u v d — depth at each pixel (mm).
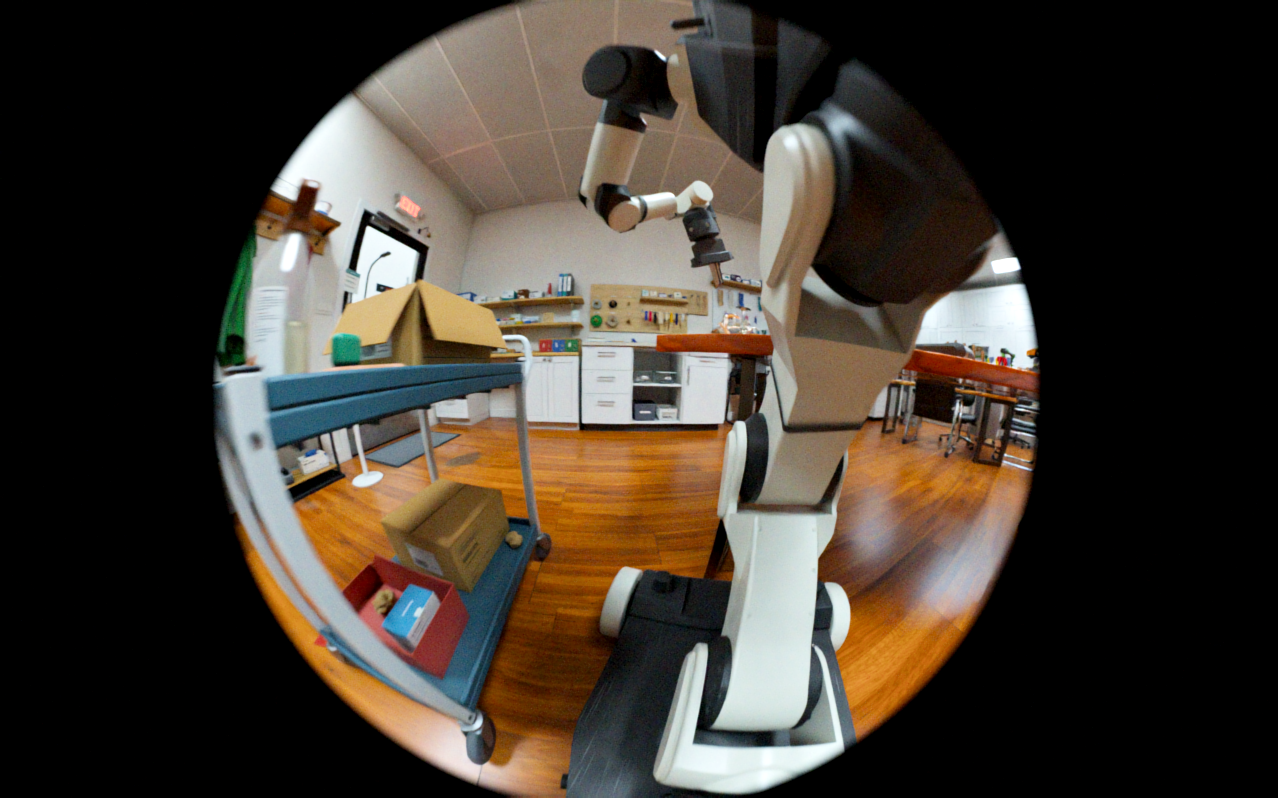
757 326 2874
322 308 696
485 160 1418
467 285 2573
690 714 97
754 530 266
